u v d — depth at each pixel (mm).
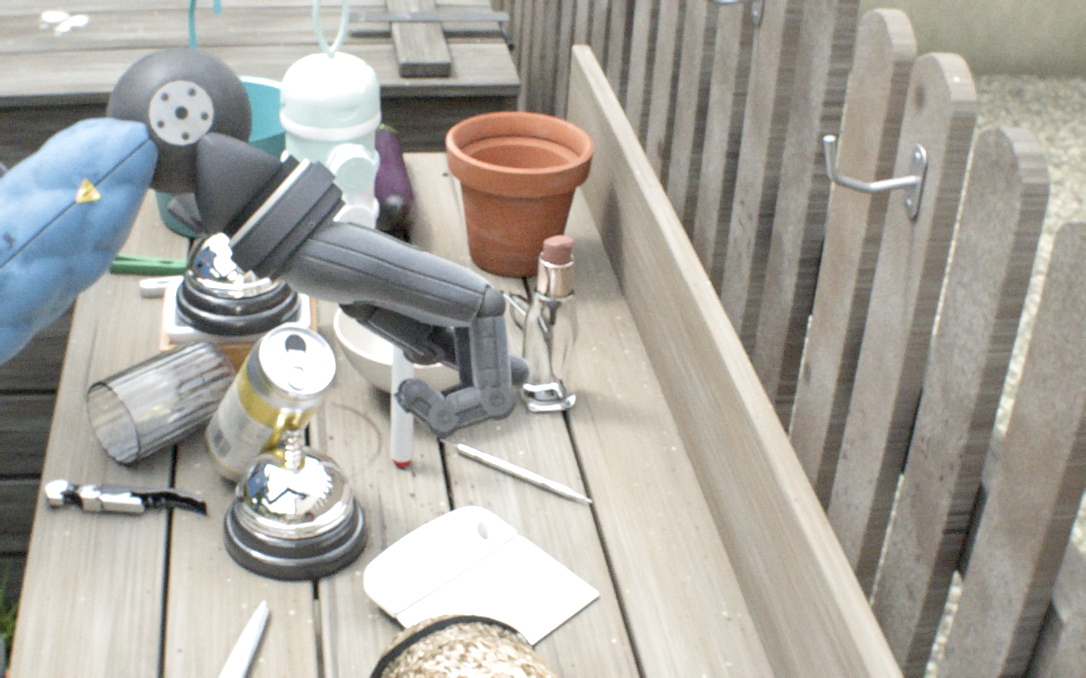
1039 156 841
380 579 975
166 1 1944
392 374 1083
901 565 1024
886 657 794
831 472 1195
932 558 971
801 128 1207
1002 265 863
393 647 838
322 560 1004
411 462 1129
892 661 791
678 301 1168
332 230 730
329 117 1269
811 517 898
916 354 1016
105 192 696
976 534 951
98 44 1801
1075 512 811
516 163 1411
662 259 1214
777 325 1285
